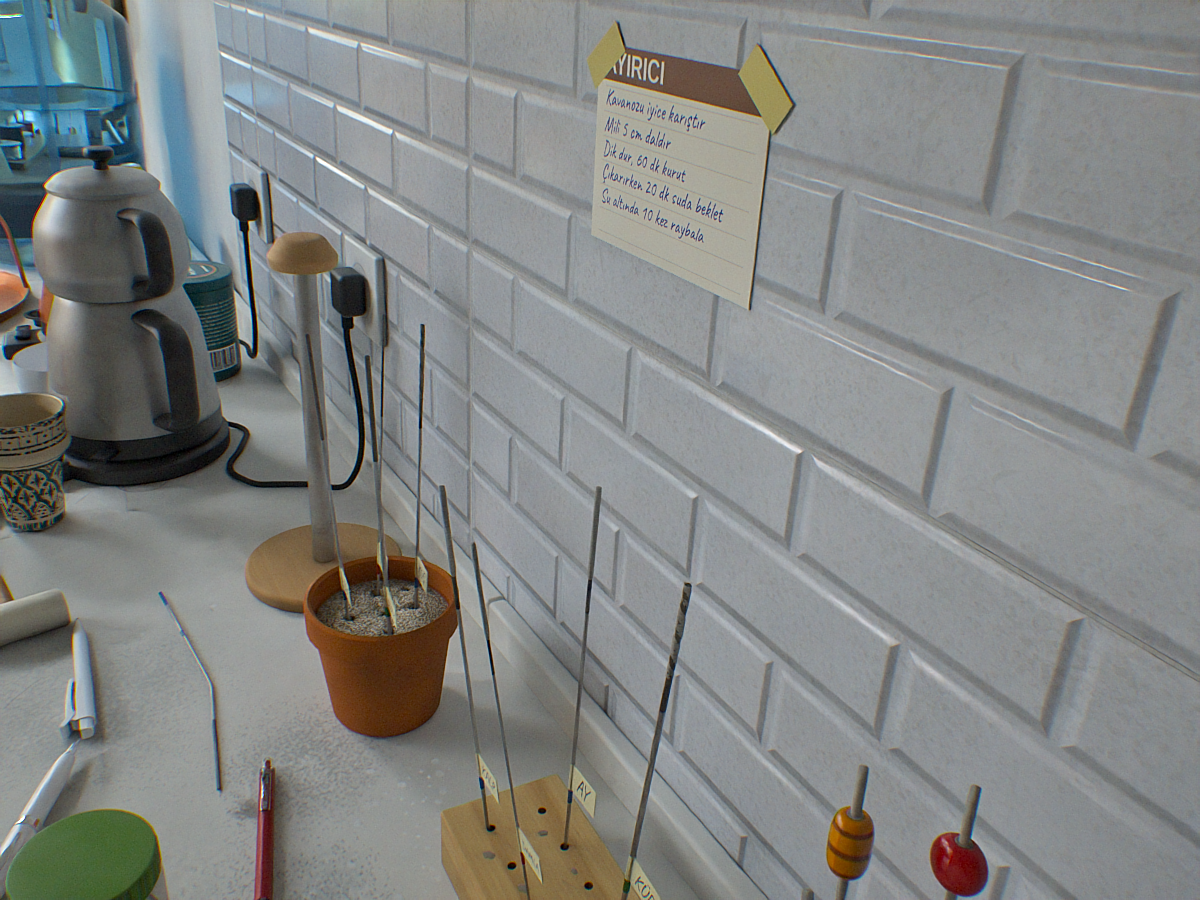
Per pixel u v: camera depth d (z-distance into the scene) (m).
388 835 0.652
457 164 0.764
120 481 1.029
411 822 0.662
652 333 0.581
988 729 0.421
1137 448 0.343
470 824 0.607
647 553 0.629
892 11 0.397
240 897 0.605
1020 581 0.394
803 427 0.485
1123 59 0.324
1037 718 0.399
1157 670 0.352
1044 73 0.348
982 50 0.367
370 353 1.018
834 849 0.327
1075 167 0.344
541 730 0.744
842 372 0.456
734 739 0.583
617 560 0.663
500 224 0.720
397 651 0.684
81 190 0.947
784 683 0.534
